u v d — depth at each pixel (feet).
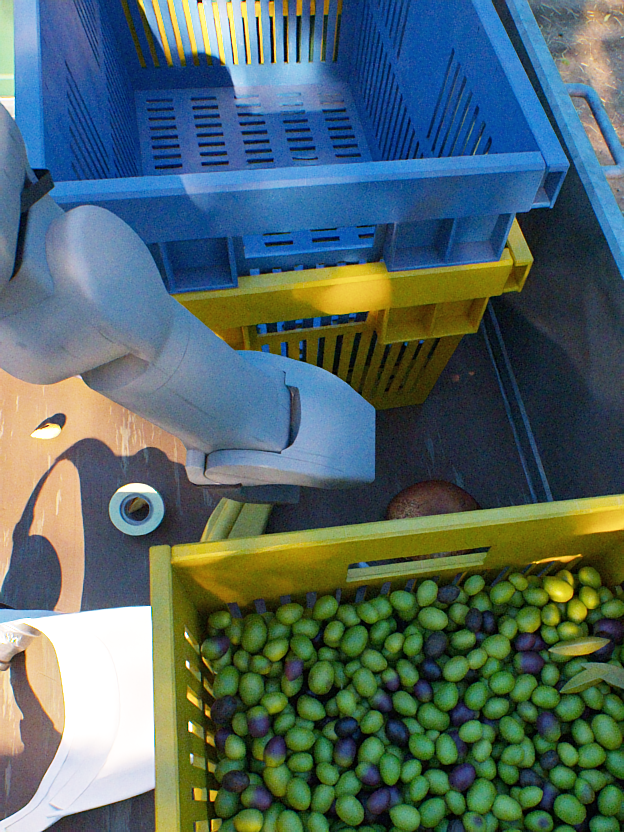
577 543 1.671
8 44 2.982
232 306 1.741
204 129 2.773
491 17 1.803
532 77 2.184
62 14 1.837
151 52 2.739
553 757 1.530
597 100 2.164
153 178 1.410
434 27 2.082
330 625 1.582
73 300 0.922
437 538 1.455
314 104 2.919
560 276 2.190
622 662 1.791
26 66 1.511
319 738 1.513
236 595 1.583
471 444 2.664
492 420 2.725
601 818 1.503
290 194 1.477
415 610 1.672
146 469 2.457
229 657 1.578
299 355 2.144
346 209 1.551
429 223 1.741
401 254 1.800
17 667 2.116
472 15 1.841
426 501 2.372
